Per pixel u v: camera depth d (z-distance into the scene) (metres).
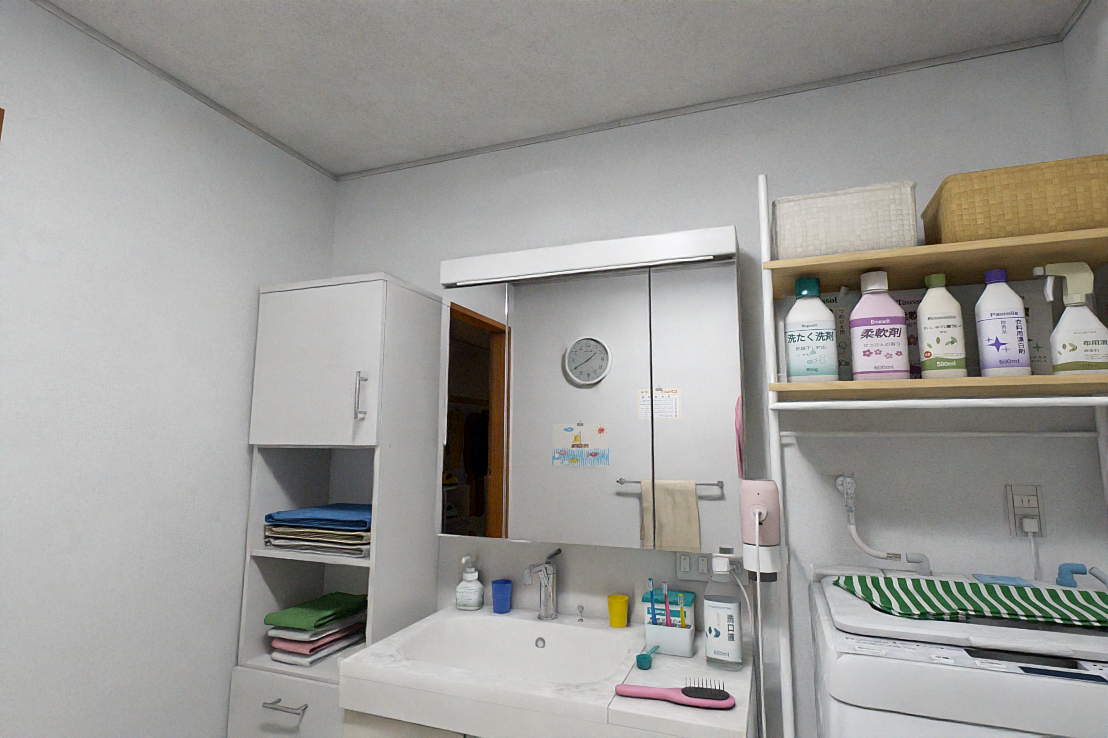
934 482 1.478
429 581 1.891
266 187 2.005
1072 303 1.206
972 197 1.249
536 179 2.009
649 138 1.878
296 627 1.740
